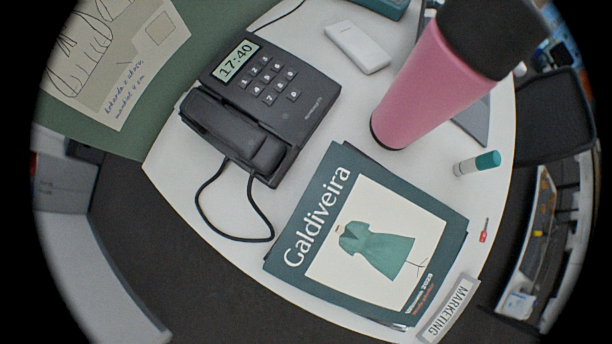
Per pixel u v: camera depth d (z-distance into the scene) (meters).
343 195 0.247
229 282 0.887
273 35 0.322
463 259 0.239
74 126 0.098
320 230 0.238
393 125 0.208
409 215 0.241
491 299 0.806
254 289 0.884
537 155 0.292
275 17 0.335
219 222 0.253
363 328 0.220
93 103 0.120
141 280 0.838
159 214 0.952
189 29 0.216
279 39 0.319
